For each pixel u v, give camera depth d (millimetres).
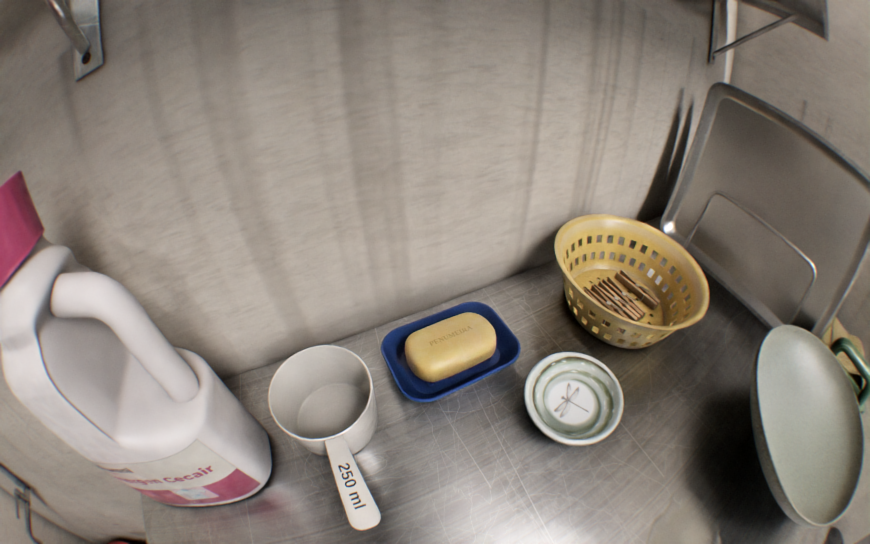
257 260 253
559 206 392
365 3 174
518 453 248
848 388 138
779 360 230
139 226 181
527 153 319
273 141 206
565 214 407
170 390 143
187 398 153
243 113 183
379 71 211
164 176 175
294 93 193
